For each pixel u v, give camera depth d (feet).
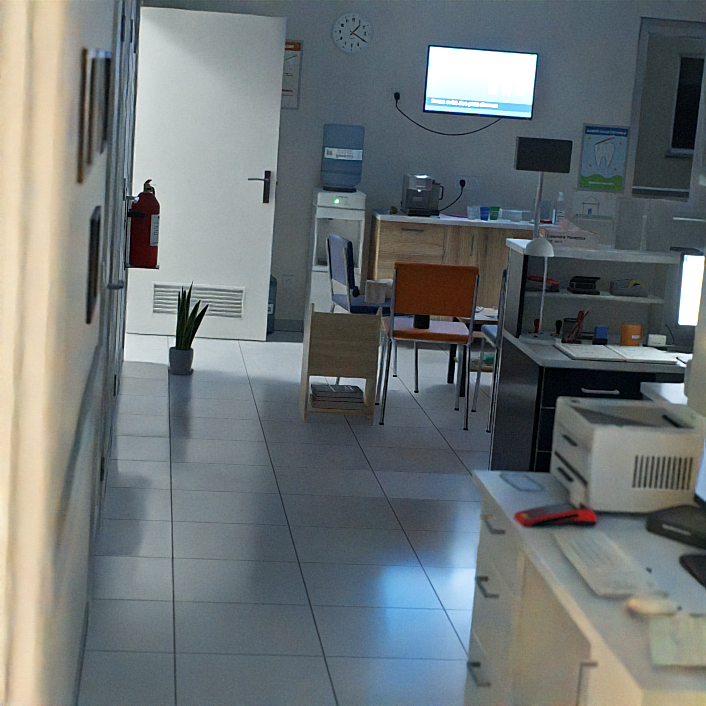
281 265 34.035
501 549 12.420
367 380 26.293
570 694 12.131
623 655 9.090
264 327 32.682
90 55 9.389
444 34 33.524
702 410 13.384
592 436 11.975
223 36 31.514
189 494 20.766
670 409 12.882
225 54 31.582
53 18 7.251
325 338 25.309
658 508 12.106
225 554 18.338
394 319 26.804
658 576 10.639
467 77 33.555
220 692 14.304
